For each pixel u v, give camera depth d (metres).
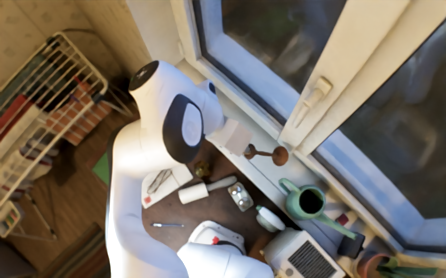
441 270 0.606
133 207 0.450
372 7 0.268
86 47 1.524
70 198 1.921
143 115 0.422
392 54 0.321
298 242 0.737
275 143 0.937
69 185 1.944
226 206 1.049
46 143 1.331
